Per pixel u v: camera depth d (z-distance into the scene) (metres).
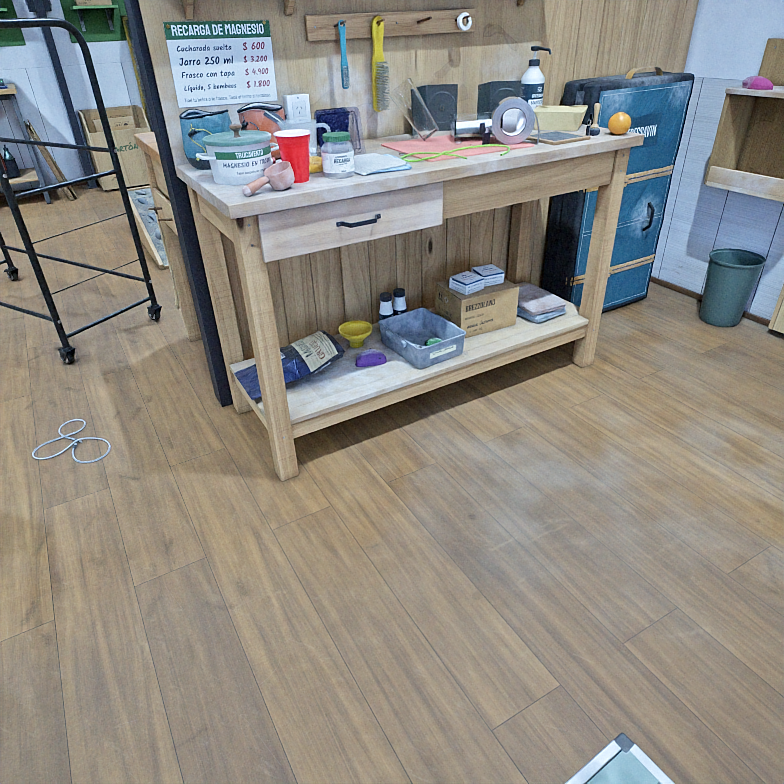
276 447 1.794
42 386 2.413
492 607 1.450
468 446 1.988
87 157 5.184
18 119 4.530
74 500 1.827
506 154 1.734
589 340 2.334
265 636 1.403
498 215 2.481
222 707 1.262
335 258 2.187
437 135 2.038
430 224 1.690
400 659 1.342
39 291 3.280
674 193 2.855
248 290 1.517
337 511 1.748
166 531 1.703
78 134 5.074
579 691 1.265
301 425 1.817
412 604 1.465
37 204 4.891
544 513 1.713
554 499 1.761
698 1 2.495
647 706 1.233
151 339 2.738
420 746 1.181
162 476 1.910
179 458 1.985
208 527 1.711
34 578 1.574
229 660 1.354
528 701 1.251
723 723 1.199
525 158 1.731
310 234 1.519
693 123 2.673
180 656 1.366
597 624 1.400
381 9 1.851
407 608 1.456
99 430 2.138
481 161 1.666
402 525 1.692
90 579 1.565
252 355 2.198
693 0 2.479
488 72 2.138
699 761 1.141
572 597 1.467
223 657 1.360
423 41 1.965
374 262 2.280
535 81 2.105
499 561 1.570
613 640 1.364
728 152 2.473
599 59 2.375
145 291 3.229
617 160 1.962
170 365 2.525
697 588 1.477
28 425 2.180
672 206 2.885
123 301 3.123
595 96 2.195
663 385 2.265
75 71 5.026
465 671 1.312
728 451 1.921
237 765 1.163
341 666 1.332
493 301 2.160
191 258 1.922
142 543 1.667
